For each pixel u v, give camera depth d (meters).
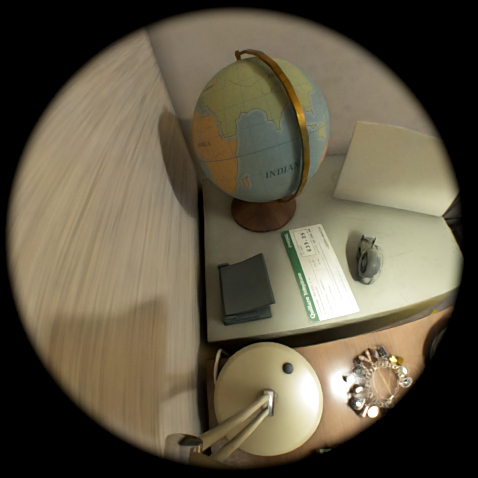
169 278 0.302
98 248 0.164
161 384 0.217
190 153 0.597
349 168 0.426
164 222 0.319
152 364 0.209
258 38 0.373
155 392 0.201
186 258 0.399
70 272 0.130
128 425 0.144
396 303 0.354
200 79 0.435
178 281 0.336
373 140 0.357
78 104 0.152
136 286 0.212
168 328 0.267
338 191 0.489
